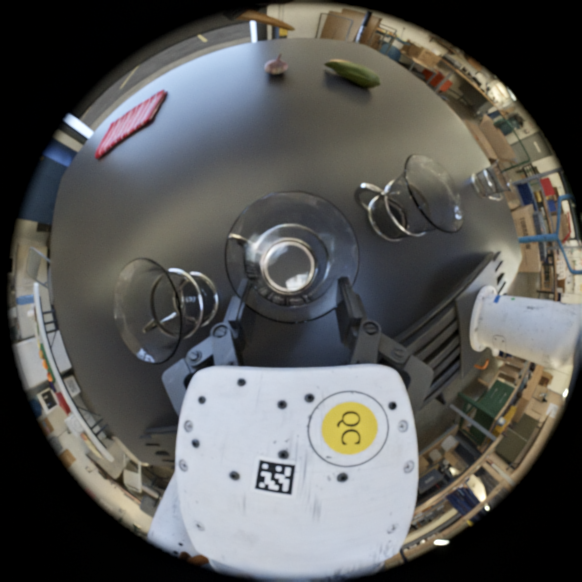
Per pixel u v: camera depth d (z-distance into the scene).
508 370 0.847
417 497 1.101
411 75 0.194
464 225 0.237
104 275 0.189
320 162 0.209
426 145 0.219
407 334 0.221
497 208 0.249
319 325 0.225
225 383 0.063
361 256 0.223
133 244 0.194
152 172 0.185
